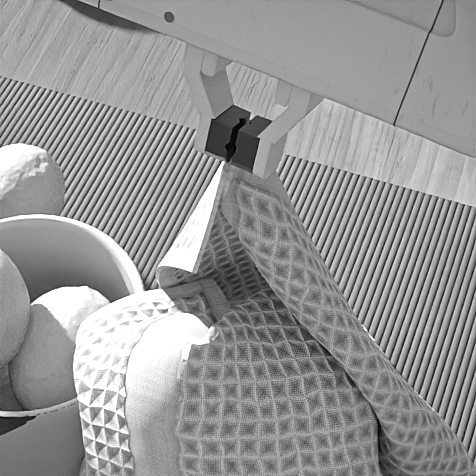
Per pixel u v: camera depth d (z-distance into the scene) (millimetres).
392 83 437
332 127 868
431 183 837
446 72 427
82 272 669
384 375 561
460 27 418
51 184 755
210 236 589
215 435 537
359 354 552
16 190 744
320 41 443
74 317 602
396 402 569
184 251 520
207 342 531
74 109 869
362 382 560
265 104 881
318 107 880
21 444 592
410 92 436
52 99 875
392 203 819
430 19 424
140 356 538
